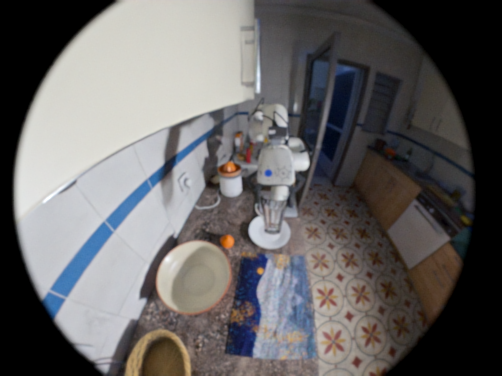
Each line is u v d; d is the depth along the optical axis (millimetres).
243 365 256
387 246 1367
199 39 81
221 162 1352
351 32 997
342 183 2463
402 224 1203
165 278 425
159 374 207
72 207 192
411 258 988
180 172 649
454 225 581
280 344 299
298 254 554
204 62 99
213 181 995
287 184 355
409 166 1405
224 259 481
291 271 495
